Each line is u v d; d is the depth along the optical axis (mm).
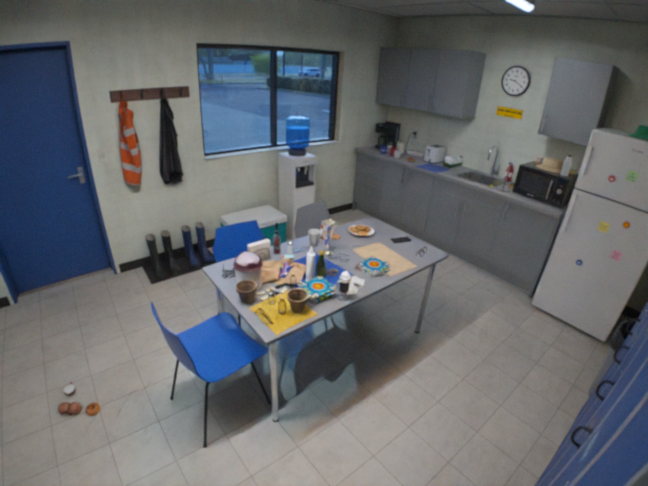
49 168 2697
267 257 2263
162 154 3014
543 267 3152
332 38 3755
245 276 1878
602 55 2647
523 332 2817
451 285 3428
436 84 3745
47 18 2143
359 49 4045
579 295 2739
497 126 3643
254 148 3828
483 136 3805
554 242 3064
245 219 3583
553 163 3008
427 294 2598
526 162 3501
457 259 3909
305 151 3809
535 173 3053
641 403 559
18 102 2354
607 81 2463
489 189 3332
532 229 3098
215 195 3668
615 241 2417
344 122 4371
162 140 2956
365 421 2047
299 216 2934
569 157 2850
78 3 2229
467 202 3578
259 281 1947
